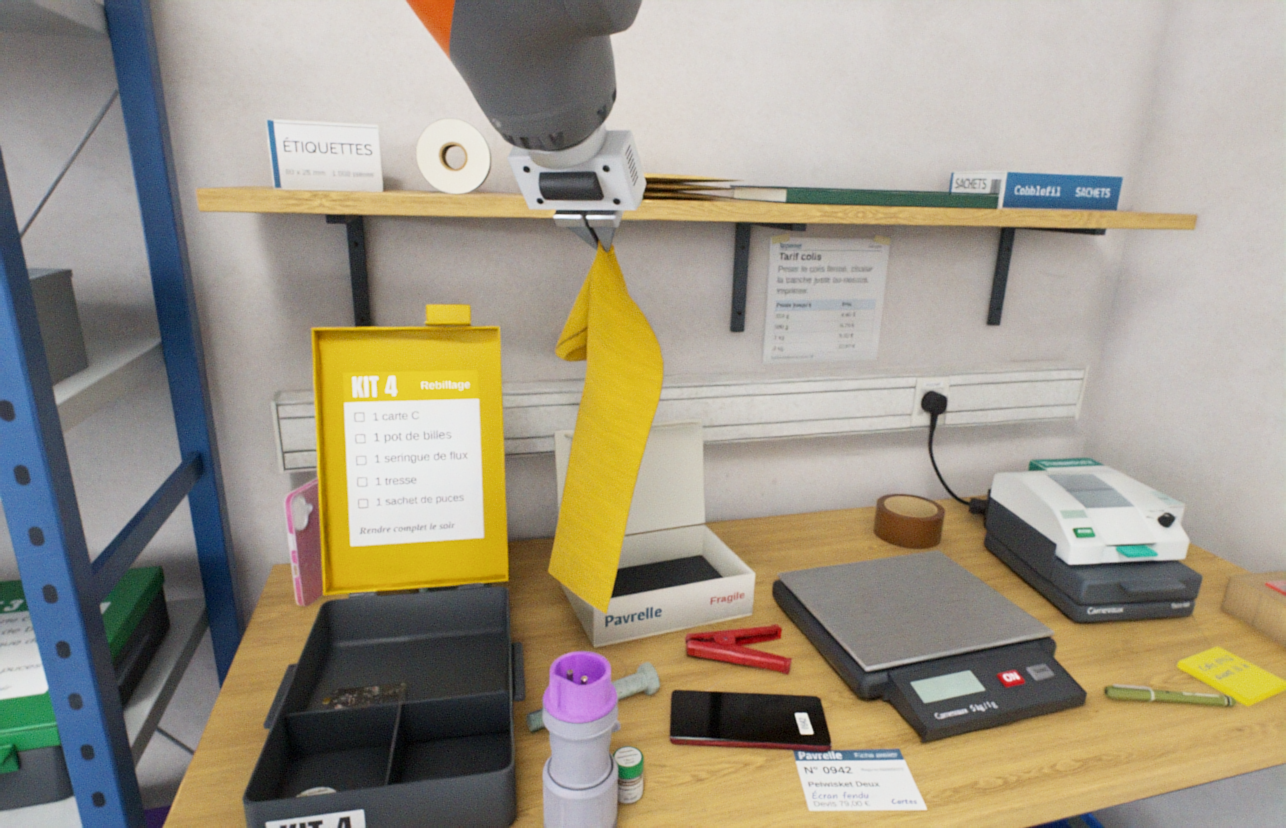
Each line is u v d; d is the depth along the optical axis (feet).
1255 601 3.139
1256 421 3.783
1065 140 4.152
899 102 3.822
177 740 3.568
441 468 2.927
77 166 2.963
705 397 3.843
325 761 2.274
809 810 2.163
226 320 3.264
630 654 2.858
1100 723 2.558
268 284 3.268
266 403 3.405
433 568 2.935
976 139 4.001
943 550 3.766
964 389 4.249
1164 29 4.124
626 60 3.406
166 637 3.097
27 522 1.885
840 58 3.673
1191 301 4.080
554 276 3.596
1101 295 4.530
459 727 2.377
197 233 3.140
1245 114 3.755
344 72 3.118
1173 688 2.752
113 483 3.327
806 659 2.859
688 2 3.407
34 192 2.949
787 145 3.725
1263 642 3.058
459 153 3.326
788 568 3.541
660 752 2.369
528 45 1.496
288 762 2.251
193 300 3.022
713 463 4.127
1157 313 4.279
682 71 3.486
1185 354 4.129
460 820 2.016
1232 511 3.924
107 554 2.268
